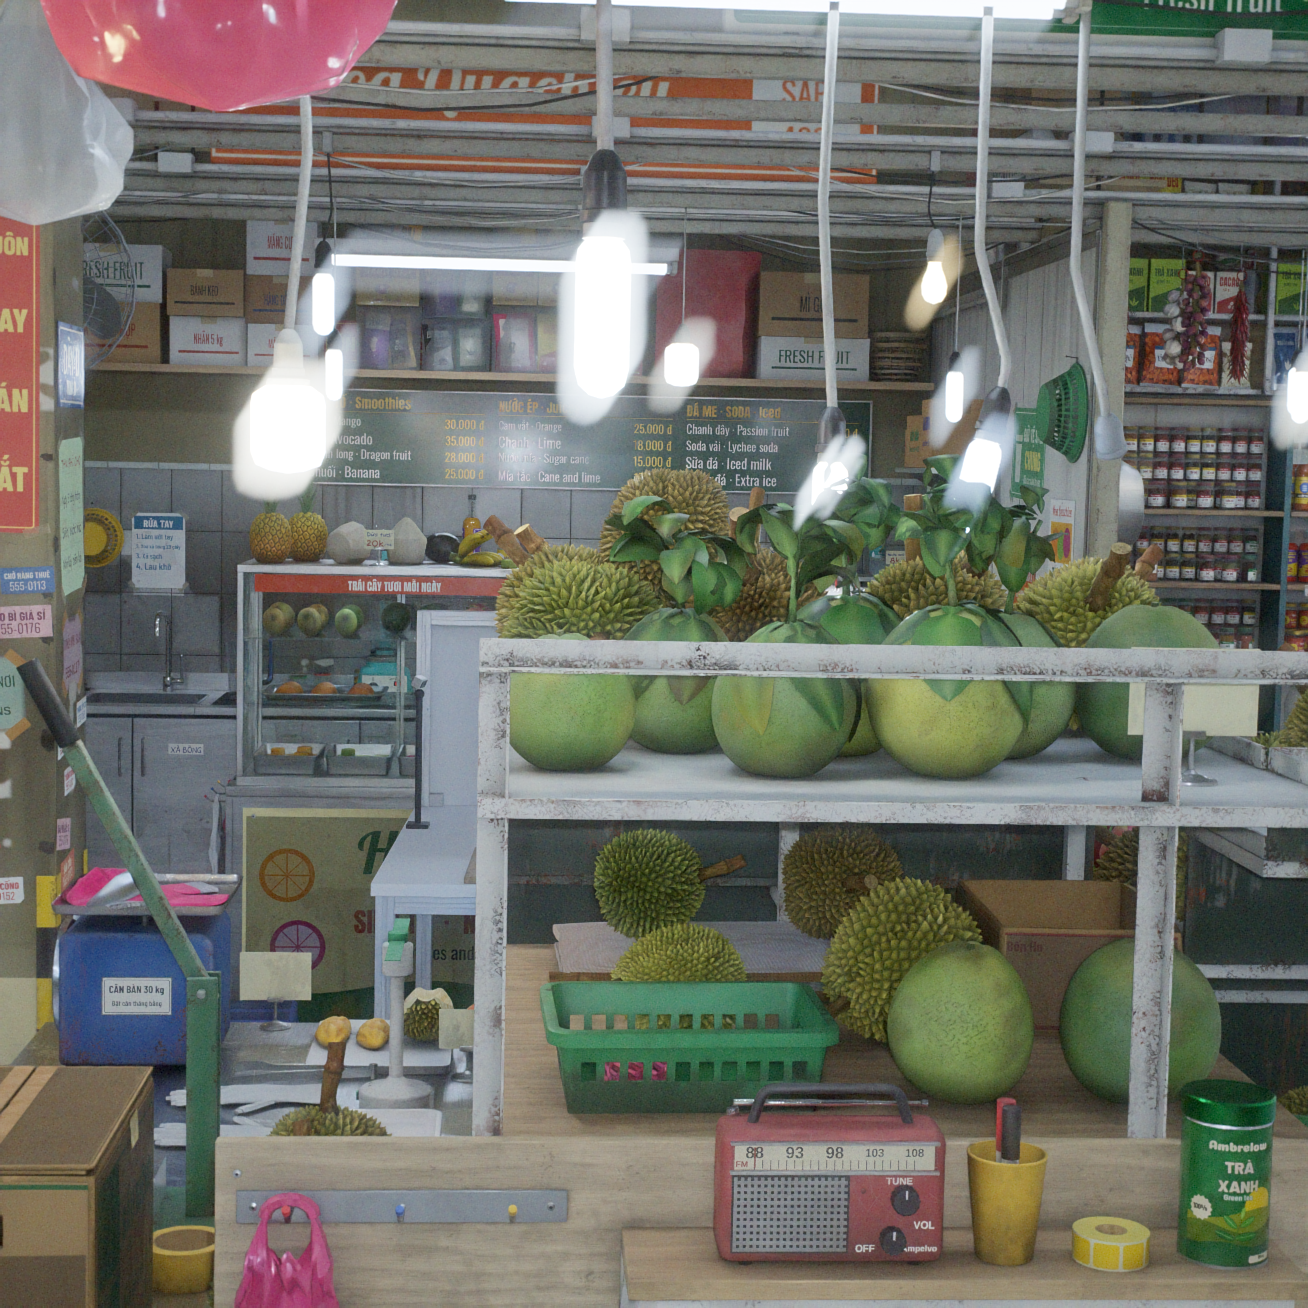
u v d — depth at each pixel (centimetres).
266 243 844.3
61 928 367.4
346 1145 200.5
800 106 467.7
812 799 212.7
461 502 889.6
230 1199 200.3
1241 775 236.4
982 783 226.1
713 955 247.5
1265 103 896.1
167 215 690.6
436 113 625.7
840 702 223.4
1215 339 832.3
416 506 888.6
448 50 412.3
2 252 413.2
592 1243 202.8
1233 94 428.2
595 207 201.0
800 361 860.3
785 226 702.9
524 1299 202.9
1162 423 860.1
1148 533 863.8
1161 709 215.4
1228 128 473.9
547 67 413.8
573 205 696.2
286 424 306.3
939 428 760.7
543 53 413.5
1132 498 648.0
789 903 282.8
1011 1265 195.1
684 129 534.0
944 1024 224.6
